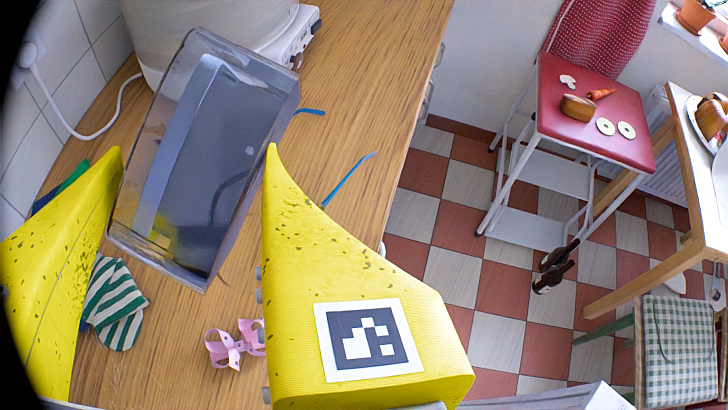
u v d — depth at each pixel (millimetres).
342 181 483
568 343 1371
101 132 473
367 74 625
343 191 513
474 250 1493
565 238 1506
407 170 1611
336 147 544
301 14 582
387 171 540
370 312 77
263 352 373
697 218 824
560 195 1699
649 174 1054
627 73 1260
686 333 925
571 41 1174
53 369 52
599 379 1315
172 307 390
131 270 396
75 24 381
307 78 599
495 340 1334
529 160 1397
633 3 982
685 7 988
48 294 58
